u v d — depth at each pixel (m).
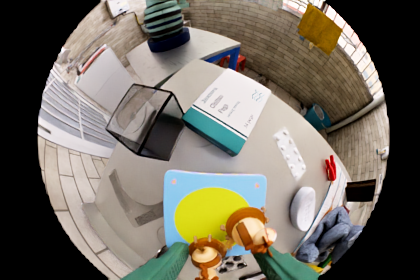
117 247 0.066
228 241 0.050
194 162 0.157
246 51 1.124
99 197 0.124
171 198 0.084
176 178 0.089
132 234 0.109
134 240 0.104
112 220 0.111
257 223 0.052
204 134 0.140
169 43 0.248
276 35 0.674
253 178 0.090
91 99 0.598
